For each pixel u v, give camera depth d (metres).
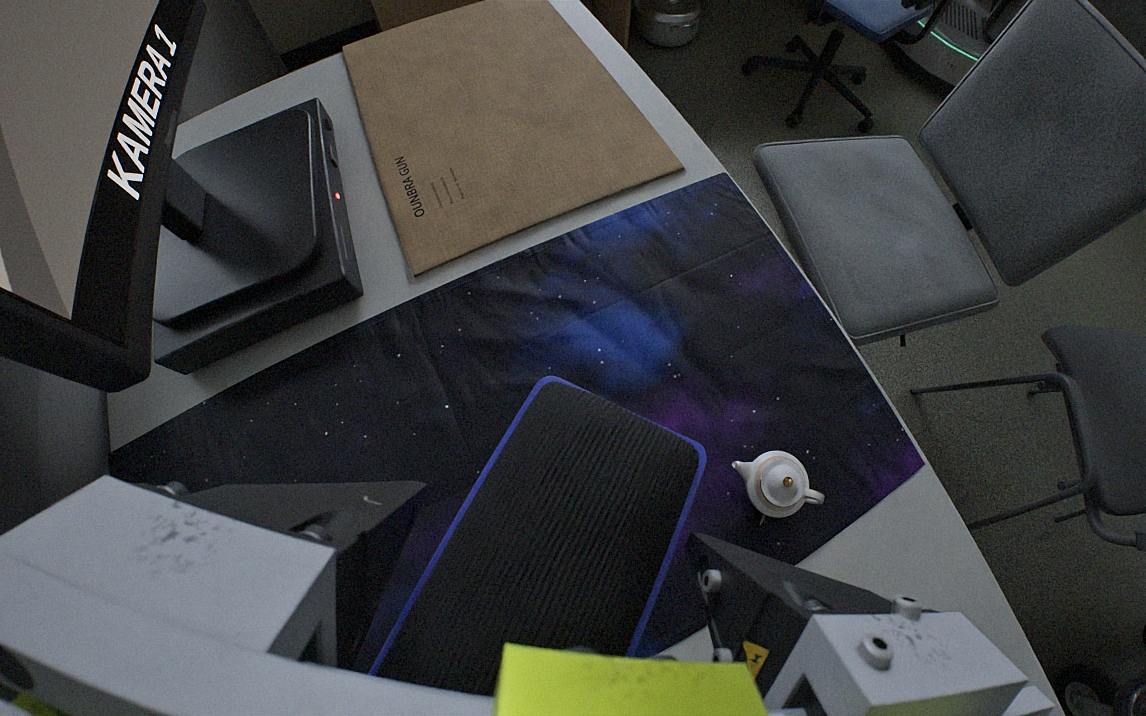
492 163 0.445
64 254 0.156
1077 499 1.107
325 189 0.373
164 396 0.332
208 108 0.779
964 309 0.778
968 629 0.075
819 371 0.392
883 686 0.058
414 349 0.370
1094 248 1.509
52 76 0.154
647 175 0.452
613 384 0.373
